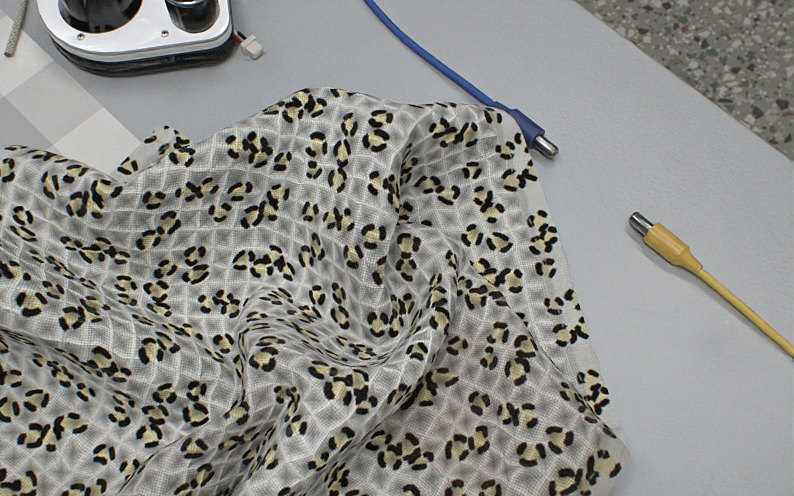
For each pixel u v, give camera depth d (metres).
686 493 0.391
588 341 0.414
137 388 0.389
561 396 0.383
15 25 0.482
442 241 0.410
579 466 0.374
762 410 0.404
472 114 0.428
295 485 0.355
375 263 0.400
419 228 0.416
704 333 0.418
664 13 1.465
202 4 0.445
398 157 0.405
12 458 0.392
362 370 0.364
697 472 0.394
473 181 0.440
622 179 0.449
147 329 0.393
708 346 0.416
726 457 0.397
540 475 0.372
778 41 1.442
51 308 0.379
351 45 0.480
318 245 0.417
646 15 1.464
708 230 0.438
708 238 0.436
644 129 0.459
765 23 1.456
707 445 0.399
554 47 0.479
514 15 0.487
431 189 0.439
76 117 0.464
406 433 0.395
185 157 0.400
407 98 0.468
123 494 0.358
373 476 0.390
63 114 0.465
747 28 1.452
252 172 0.413
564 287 0.424
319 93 0.421
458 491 0.382
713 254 0.433
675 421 0.403
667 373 0.411
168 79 0.473
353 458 0.393
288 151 0.417
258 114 0.416
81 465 0.394
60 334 0.377
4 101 0.468
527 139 0.449
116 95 0.470
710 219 0.440
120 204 0.394
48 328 0.376
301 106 0.420
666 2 1.473
